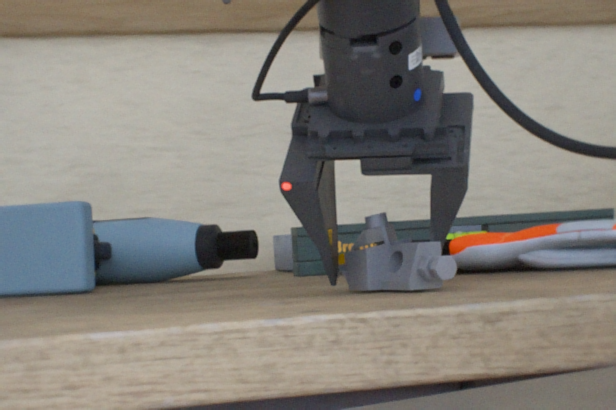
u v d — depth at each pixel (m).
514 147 1.310
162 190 1.218
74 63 1.200
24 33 1.175
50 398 0.555
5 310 0.793
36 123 1.190
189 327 0.573
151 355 0.567
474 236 0.910
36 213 0.973
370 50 0.689
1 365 0.551
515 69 1.312
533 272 0.873
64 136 1.196
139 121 1.214
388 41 0.687
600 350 0.622
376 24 0.680
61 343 0.557
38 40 1.192
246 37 1.242
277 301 0.714
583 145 0.519
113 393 0.562
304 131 0.757
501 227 1.097
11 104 1.185
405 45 0.695
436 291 0.718
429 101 0.728
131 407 0.564
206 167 1.229
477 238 0.903
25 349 0.553
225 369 0.575
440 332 0.601
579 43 1.331
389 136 0.703
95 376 0.561
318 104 0.739
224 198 1.233
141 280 1.100
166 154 1.220
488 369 0.607
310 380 0.585
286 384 0.582
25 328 0.617
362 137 0.706
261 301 0.723
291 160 0.736
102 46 1.207
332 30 0.691
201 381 0.572
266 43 1.247
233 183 1.235
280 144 1.248
